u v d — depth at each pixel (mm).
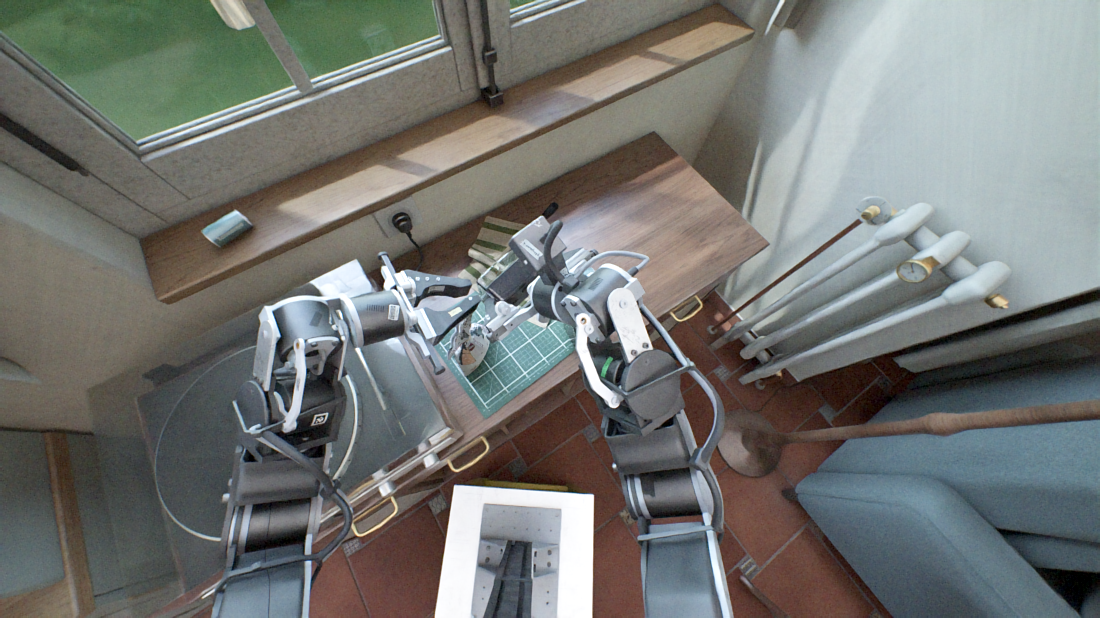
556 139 820
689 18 867
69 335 553
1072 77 595
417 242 834
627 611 1215
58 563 574
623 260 829
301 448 369
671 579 302
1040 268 735
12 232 420
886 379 1555
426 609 1200
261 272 659
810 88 913
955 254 749
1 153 433
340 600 1201
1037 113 642
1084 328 757
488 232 845
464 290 481
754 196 1203
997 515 796
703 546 327
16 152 440
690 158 1305
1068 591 904
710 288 979
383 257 452
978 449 850
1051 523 715
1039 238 715
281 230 604
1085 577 925
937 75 720
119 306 561
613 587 1240
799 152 1013
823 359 1302
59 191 490
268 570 330
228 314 693
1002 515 787
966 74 688
